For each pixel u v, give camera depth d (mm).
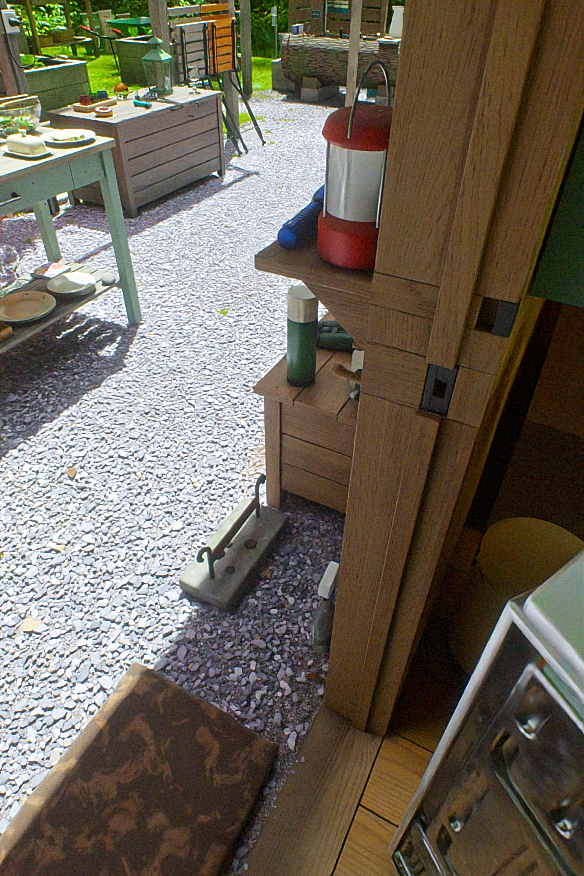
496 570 1112
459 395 618
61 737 1223
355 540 858
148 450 1924
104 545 1617
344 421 1359
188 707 1245
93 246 3220
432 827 808
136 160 3428
